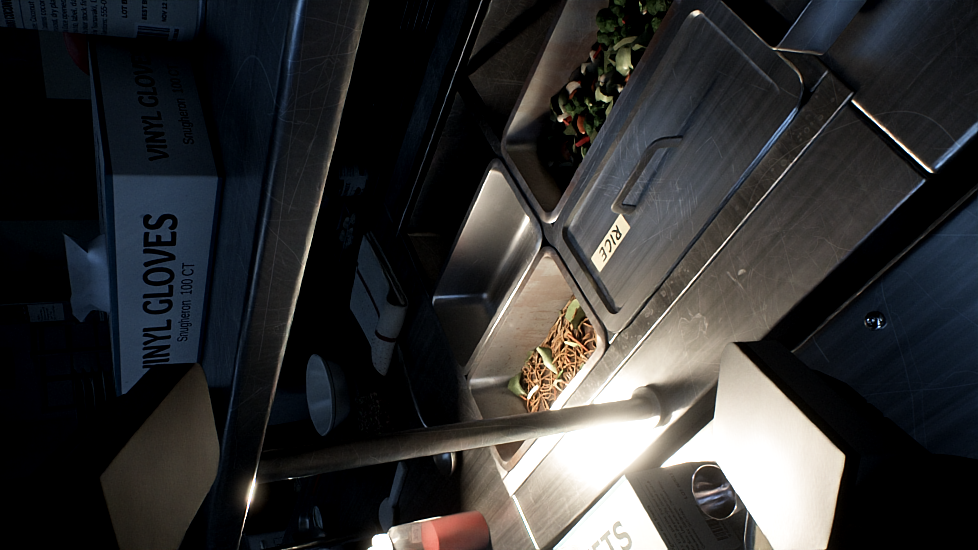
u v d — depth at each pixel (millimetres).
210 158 399
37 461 4898
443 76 1117
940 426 219
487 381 1123
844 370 245
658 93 713
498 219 1089
